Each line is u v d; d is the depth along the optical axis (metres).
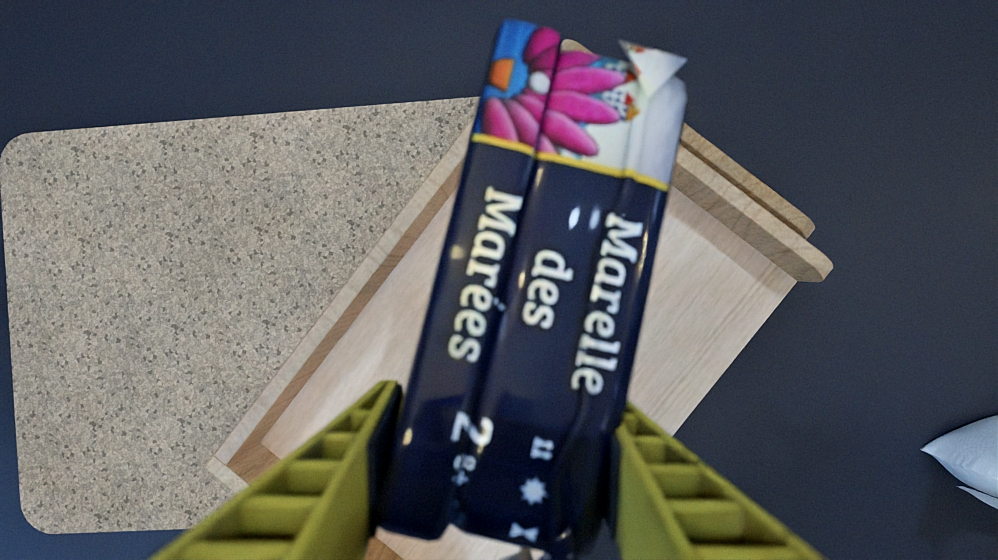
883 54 0.411
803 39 0.414
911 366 0.411
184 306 0.438
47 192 0.445
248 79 0.438
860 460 0.413
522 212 0.095
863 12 0.412
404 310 0.321
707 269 0.313
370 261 0.285
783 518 0.416
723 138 0.418
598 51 0.423
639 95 0.097
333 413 0.324
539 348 0.091
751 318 0.312
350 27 0.434
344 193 0.431
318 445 0.086
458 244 0.092
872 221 0.412
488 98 0.096
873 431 0.413
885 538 0.412
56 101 0.447
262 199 0.435
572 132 0.096
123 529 0.442
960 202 0.409
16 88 0.449
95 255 0.442
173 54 0.442
